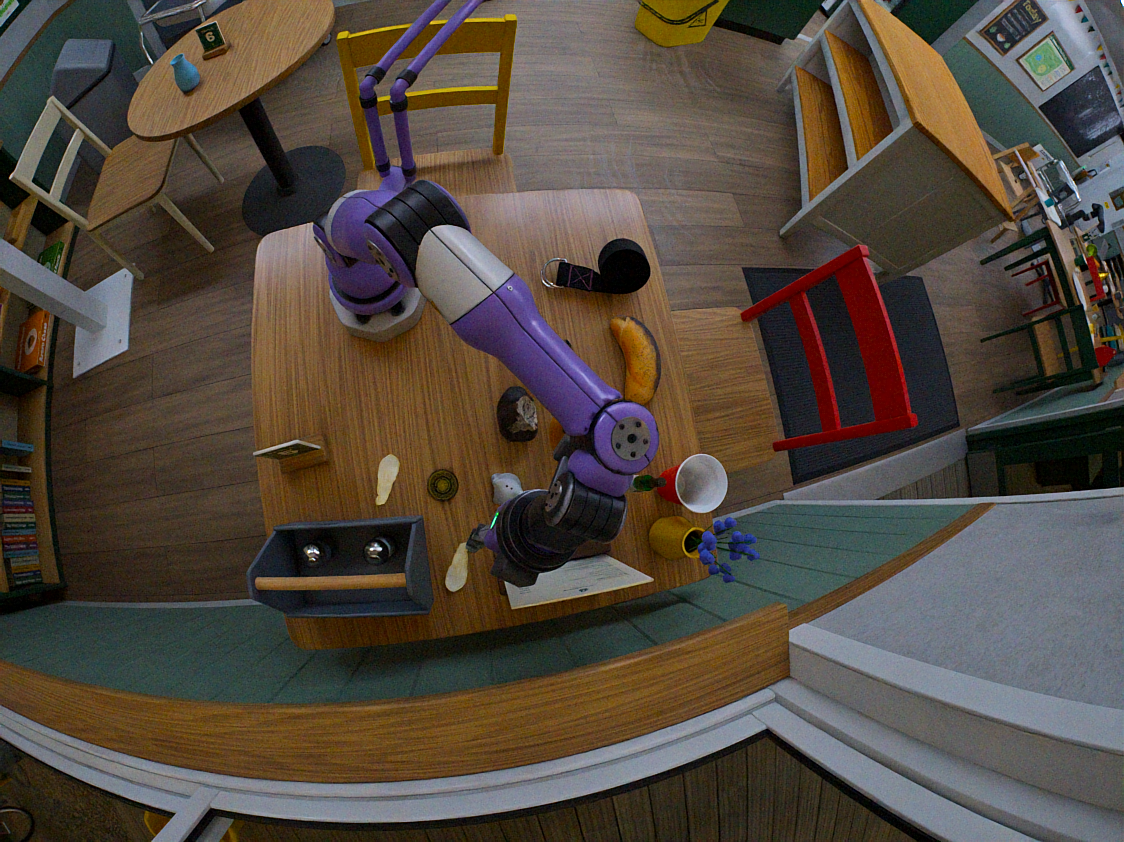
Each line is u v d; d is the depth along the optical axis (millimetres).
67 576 979
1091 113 1399
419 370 652
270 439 596
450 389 657
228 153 1343
